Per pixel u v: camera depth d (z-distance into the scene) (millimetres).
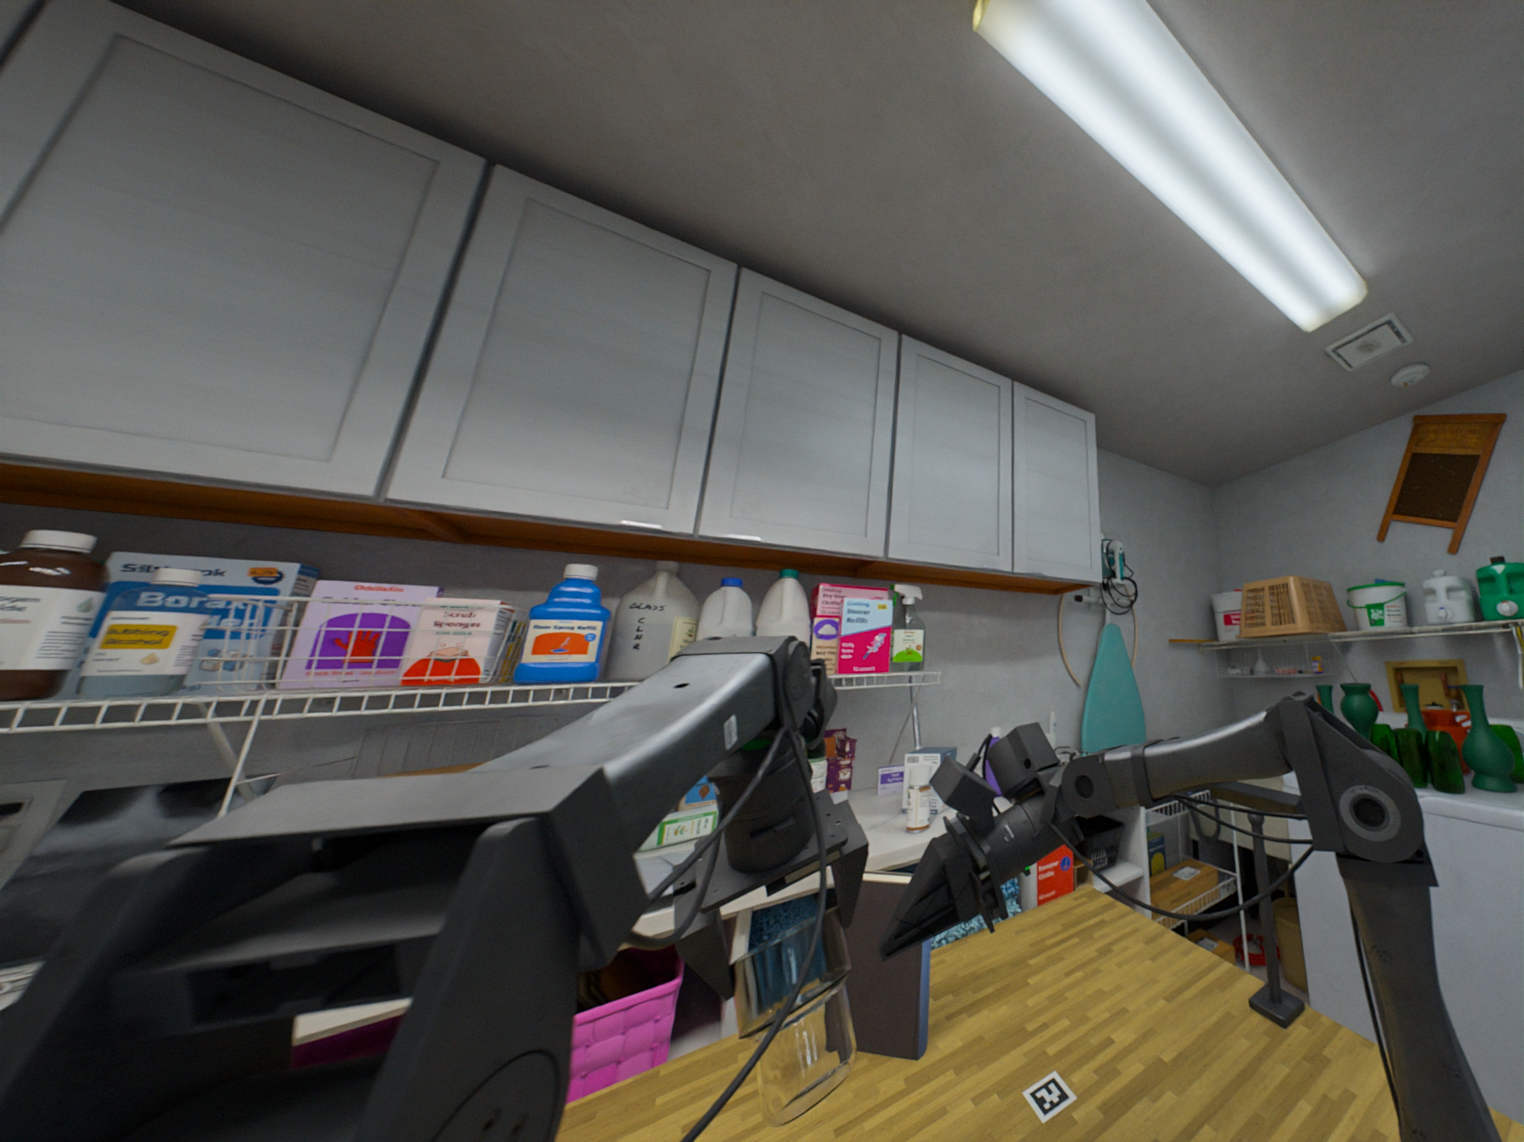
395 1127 103
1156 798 459
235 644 777
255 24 783
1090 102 878
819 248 1228
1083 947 853
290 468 718
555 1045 143
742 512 1087
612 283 1018
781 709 323
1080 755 1947
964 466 1496
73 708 735
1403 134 1007
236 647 778
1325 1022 658
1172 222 1190
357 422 766
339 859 141
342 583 817
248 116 761
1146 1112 535
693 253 1123
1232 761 388
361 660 815
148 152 698
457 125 933
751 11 787
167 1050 113
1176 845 2195
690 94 896
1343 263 1277
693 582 1254
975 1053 626
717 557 1282
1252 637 2293
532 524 969
